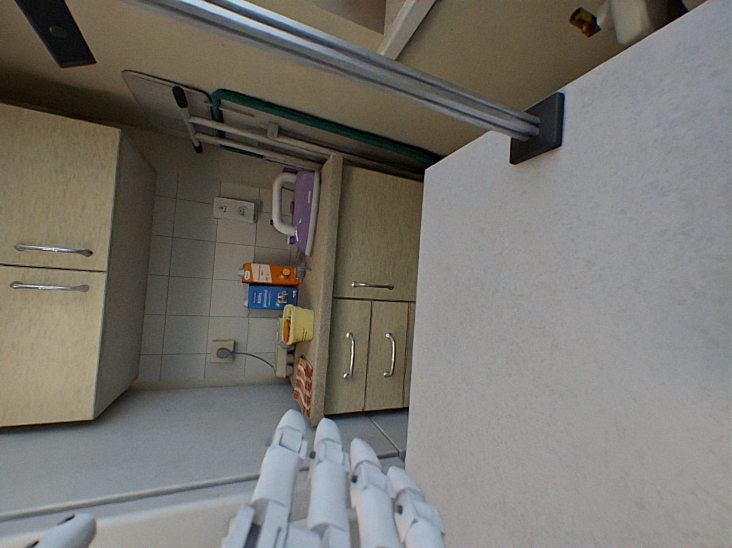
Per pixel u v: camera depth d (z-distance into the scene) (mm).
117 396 891
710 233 212
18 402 699
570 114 313
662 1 361
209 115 919
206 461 665
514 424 347
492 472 370
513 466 344
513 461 344
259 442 758
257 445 743
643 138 253
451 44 610
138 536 506
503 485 354
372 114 879
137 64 738
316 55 242
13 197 695
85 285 742
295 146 991
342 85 760
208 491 573
